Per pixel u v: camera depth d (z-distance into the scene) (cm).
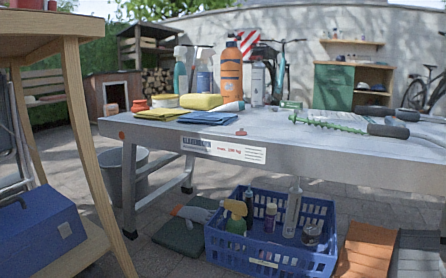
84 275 45.1
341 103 263.3
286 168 38.9
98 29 37.1
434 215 75.2
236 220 66.9
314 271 50.7
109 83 262.1
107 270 59.4
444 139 37.8
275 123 53.1
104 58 326.9
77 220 49.1
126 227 74.6
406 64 246.0
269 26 326.0
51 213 42.9
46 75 225.7
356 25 265.8
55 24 28.9
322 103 275.2
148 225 85.0
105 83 256.4
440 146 33.3
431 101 173.6
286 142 38.3
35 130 239.1
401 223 75.5
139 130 54.3
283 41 269.0
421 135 36.2
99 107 254.7
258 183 122.0
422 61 232.8
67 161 147.9
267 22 325.5
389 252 50.7
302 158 37.0
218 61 383.5
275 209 76.7
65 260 42.7
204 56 80.5
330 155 34.5
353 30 270.0
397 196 96.5
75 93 37.4
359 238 57.3
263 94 75.6
